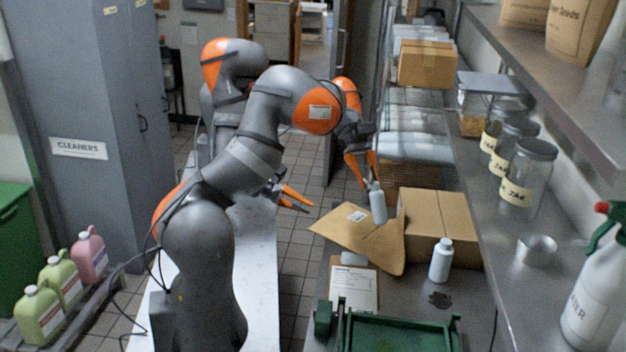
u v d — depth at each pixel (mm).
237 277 1487
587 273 685
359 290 1447
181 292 1102
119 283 2607
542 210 1066
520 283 844
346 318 1333
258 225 1742
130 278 2717
